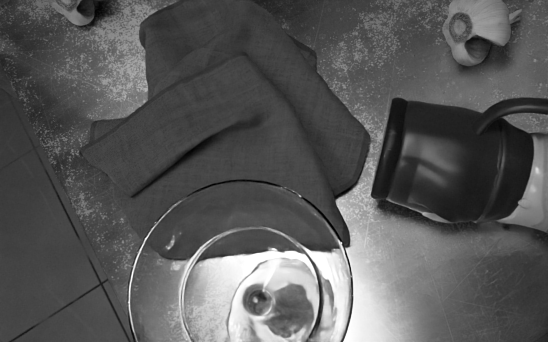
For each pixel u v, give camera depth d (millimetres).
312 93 513
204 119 502
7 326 1420
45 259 1460
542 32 515
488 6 471
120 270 503
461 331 449
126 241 510
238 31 528
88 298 1413
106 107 555
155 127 507
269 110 508
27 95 572
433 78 516
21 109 1606
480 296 455
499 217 428
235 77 524
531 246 461
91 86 564
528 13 522
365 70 528
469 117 425
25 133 1580
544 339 1241
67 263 1448
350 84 526
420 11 538
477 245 467
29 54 586
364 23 543
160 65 541
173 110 511
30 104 568
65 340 1389
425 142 413
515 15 508
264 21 538
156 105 521
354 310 465
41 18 598
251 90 511
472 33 479
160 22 564
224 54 533
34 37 592
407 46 529
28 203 1514
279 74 525
